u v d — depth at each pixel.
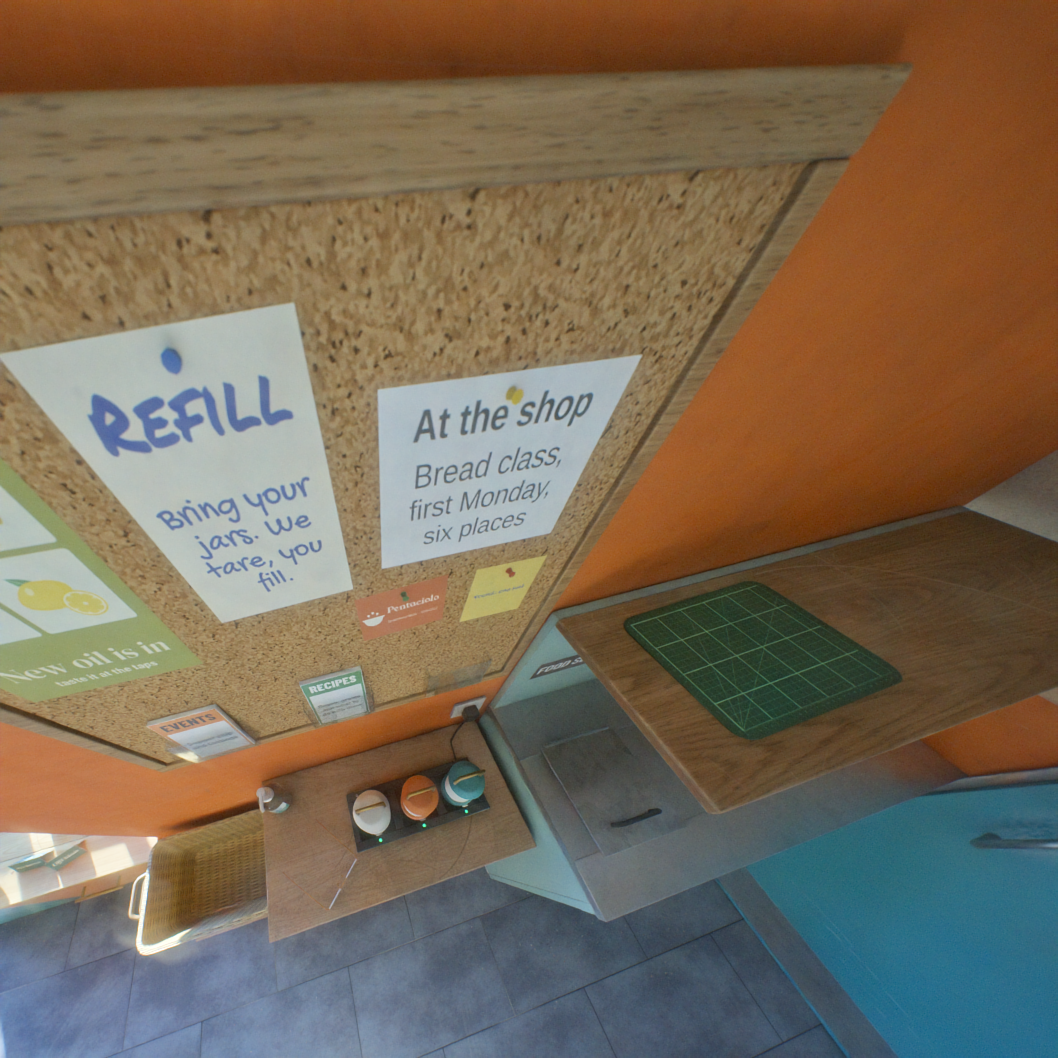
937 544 0.555
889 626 0.459
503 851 0.736
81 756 0.482
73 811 0.659
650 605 0.507
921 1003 0.831
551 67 0.129
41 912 1.359
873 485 0.475
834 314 0.246
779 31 0.137
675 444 0.307
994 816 0.665
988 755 0.680
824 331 0.255
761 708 0.395
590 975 1.161
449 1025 1.107
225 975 1.213
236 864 1.070
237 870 1.060
